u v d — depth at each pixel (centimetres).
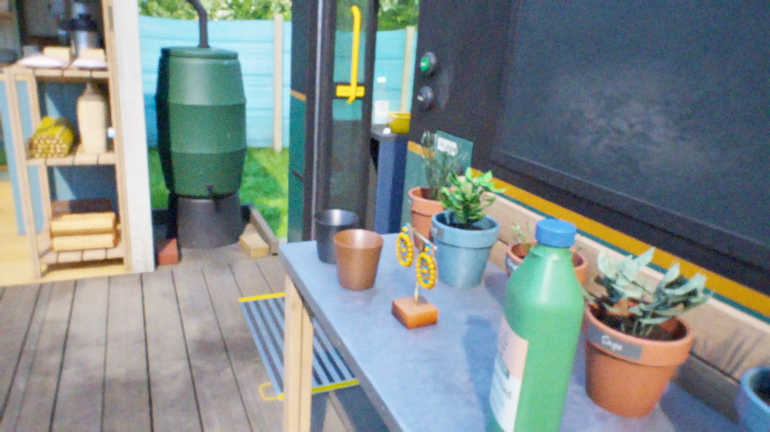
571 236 53.3
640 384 65.5
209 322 237.9
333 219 111.6
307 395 122.6
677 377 75.9
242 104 303.8
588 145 99.1
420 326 85.7
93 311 240.3
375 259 95.2
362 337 81.8
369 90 259.9
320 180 263.5
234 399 190.2
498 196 112.9
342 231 99.8
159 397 188.6
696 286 65.4
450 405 68.0
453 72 138.7
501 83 120.5
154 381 196.8
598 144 97.0
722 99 76.2
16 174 304.7
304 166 266.1
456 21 135.9
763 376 59.3
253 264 298.9
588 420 67.1
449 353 79.3
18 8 388.8
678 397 72.8
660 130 85.4
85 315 236.6
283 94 703.6
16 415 175.6
